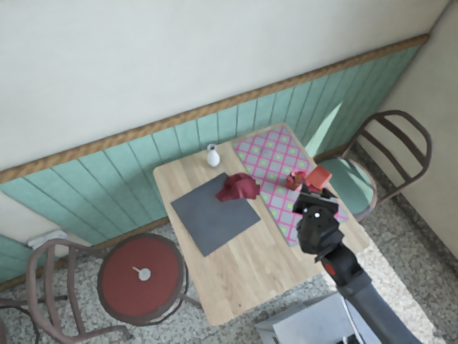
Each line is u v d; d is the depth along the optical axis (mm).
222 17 798
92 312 1562
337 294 957
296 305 1472
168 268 1239
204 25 795
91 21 660
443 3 1190
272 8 845
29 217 1179
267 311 1579
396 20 1148
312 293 1631
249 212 1086
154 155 1176
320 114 1512
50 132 870
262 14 847
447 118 1402
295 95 1259
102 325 1532
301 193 674
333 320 917
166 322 1543
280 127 1303
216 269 981
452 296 1636
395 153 1791
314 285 1653
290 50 1027
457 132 1382
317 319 918
